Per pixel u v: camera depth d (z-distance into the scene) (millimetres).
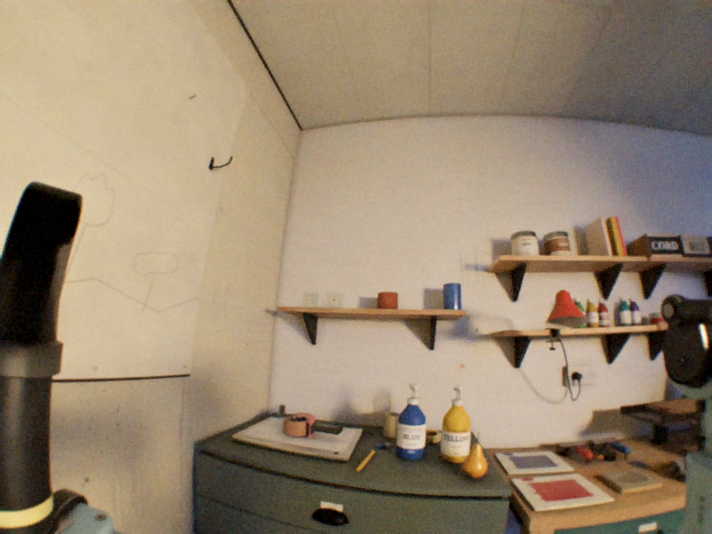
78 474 420
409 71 1229
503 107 1362
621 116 1179
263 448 827
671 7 540
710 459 114
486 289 1222
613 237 972
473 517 551
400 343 1256
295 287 1445
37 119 354
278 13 945
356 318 1332
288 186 1575
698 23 532
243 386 1124
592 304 984
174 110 720
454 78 1232
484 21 902
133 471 563
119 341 580
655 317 868
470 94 1317
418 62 1170
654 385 899
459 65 1150
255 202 1237
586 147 1249
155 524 584
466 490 582
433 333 1139
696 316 123
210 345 937
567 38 868
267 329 1348
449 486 609
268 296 1364
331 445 862
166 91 677
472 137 1424
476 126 1435
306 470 698
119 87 525
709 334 126
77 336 473
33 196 72
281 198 1493
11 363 59
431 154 1455
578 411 983
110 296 562
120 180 576
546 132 1327
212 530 682
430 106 1446
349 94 1412
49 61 345
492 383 1116
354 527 609
